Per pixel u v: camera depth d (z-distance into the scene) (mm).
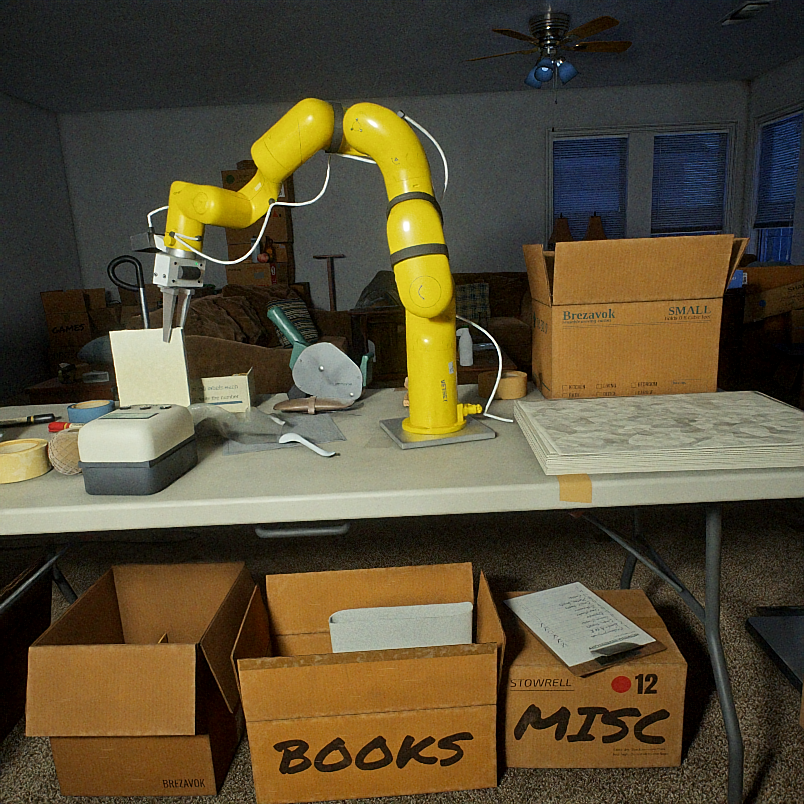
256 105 6001
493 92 5993
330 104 1217
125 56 4434
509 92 5994
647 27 4352
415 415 1249
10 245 5197
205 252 6297
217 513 988
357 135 1127
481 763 1342
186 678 1275
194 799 1369
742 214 6247
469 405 1284
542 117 6045
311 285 6376
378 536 2579
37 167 5643
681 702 1350
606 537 2485
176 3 3557
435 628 1497
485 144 6095
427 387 1221
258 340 4293
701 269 1354
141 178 6137
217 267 6330
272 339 4666
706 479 984
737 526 2516
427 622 1492
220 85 5302
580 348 1414
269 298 4787
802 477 983
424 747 1326
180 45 4260
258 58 4623
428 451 1167
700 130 6118
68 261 6095
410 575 1585
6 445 1169
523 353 5506
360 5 3715
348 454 1172
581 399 1347
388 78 5336
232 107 6003
